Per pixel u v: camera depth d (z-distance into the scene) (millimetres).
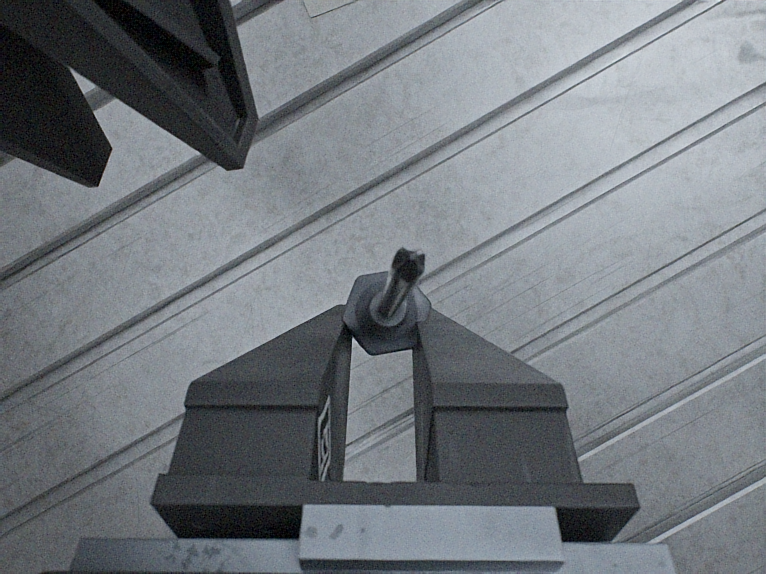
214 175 288
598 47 284
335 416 134
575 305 287
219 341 290
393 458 290
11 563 294
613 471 288
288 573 80
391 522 85
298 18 286
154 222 289
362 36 285
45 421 292
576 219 286
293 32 286
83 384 291
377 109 286
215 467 95
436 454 97
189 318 290
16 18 75
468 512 86
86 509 293
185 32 90
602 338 287
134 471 292
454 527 84
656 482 288
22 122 125
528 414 102
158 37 90
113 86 86
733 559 288
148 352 290
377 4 285
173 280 289
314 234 289
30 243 290
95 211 289
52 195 289
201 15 97
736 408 286
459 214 286
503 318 287
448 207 286
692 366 286
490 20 284
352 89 286
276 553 87
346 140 286
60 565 293
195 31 98
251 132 106
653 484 288
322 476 109
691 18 284
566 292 286
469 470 94
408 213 287
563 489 88
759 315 285
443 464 95
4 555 294
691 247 285
